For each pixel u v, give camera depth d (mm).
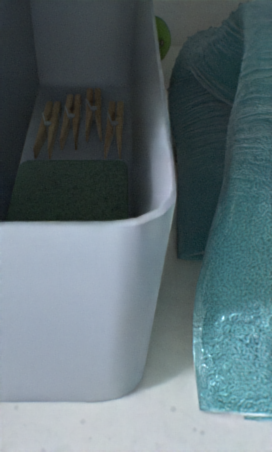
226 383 219
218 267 240
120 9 444
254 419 220
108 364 222
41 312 195
